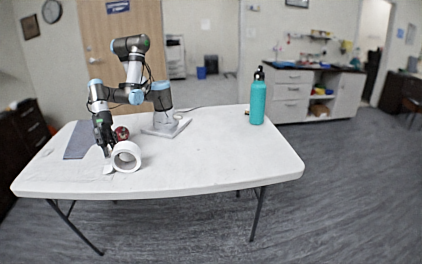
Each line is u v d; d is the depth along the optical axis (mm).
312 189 1388
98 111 556
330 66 2094
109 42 1621
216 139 772
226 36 4525
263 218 1189
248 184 578
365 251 844
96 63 1666
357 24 2060
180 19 4117
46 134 1675
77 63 1802
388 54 2371
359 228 1003
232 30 4463
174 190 540
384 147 1814
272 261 908
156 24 1721
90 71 1676
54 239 898
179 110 1036
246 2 1809
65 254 827
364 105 3011
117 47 624
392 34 2177
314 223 1109
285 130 2233
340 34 2128
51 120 2072
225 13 4206
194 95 3378
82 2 1303
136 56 605
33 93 1782
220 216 1219
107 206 1240
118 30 1600
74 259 815
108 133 564
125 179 561
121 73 1830
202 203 1322
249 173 592
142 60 627
